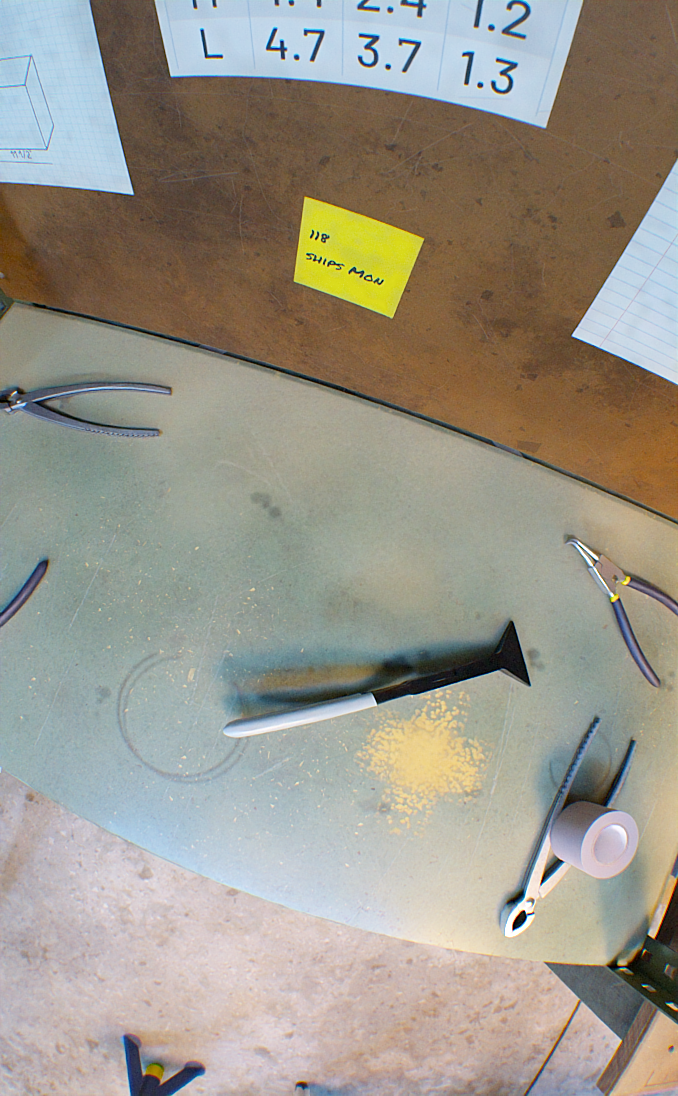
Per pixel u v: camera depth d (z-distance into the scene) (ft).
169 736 1.162
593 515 1.416
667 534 1.405
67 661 1.212
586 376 1.034
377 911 1.017
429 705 1.214
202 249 1.110
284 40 0.562
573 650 1.271
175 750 1.150
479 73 0.527
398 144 0.700
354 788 1.135
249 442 1.455
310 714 1.034
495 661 1.210
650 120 0.476
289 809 1.111
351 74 0.596
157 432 1.431
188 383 1.523
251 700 1.205
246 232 1.016
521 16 0.419
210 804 1.106
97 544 1.330
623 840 0.924
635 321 0.830
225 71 0.638
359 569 1.335
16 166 0.947
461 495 1.421
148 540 1.340
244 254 1.086
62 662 1.210
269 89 0.660
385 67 0.568
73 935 2.874
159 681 1.210
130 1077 2.107
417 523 1.386
